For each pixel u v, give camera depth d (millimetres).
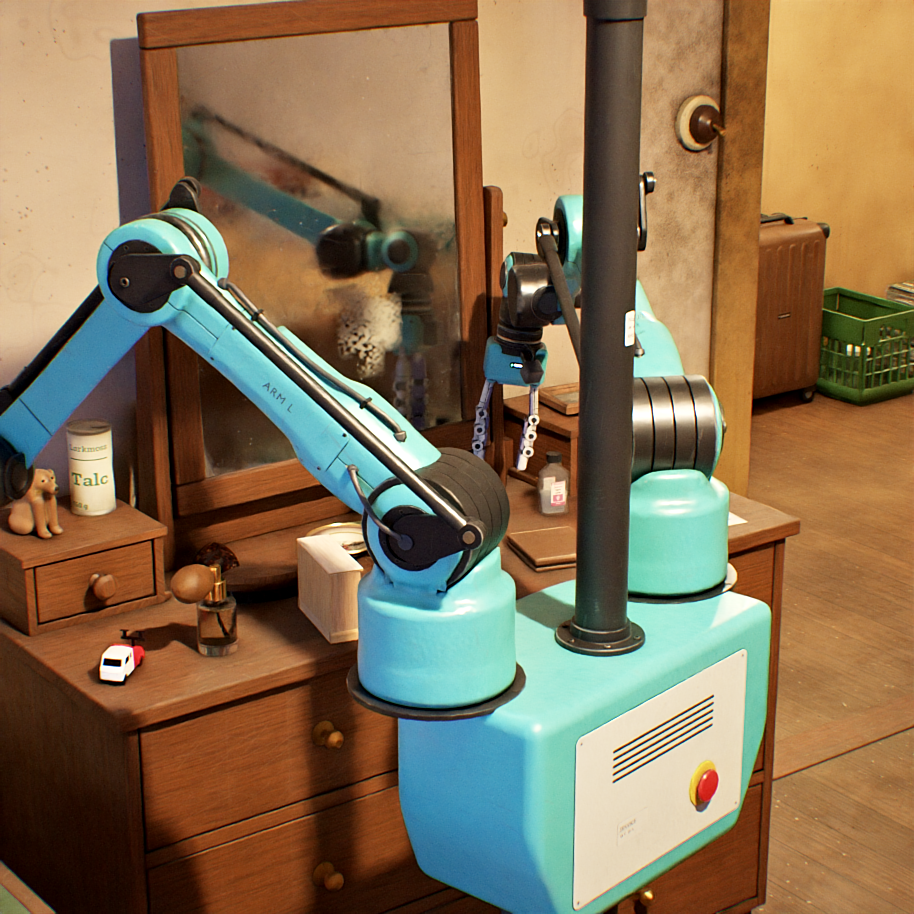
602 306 1955
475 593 1921
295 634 2598
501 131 3097
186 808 2490
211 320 1947
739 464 3565
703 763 2136
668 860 2129
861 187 6378
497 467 3096
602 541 2031
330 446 1924
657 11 3215
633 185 1926
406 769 2031
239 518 2897
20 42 2611
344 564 2565
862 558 4945
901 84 6363
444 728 1981
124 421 2844
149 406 2730
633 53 1883
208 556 2744
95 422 2707
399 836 2707
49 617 2600
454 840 2024
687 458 2159
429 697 1927
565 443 3056
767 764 3110
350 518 2990
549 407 3141
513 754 1928
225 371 1960
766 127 6072
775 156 6125
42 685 2575
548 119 3144
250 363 1945
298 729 2560
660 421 2146
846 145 6290
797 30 6043
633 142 1912
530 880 1974
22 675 2621
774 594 3019
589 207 1934
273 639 2584
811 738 4036
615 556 2039
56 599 2599
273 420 1960
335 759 2608
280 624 2628
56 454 2795
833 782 3872
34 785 2661
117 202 2750
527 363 2833
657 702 2045
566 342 3283
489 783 1959
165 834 2482
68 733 2539
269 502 2920
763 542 2954
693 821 2148
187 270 1884
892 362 6479
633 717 2018
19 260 2689
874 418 5981
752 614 2161
